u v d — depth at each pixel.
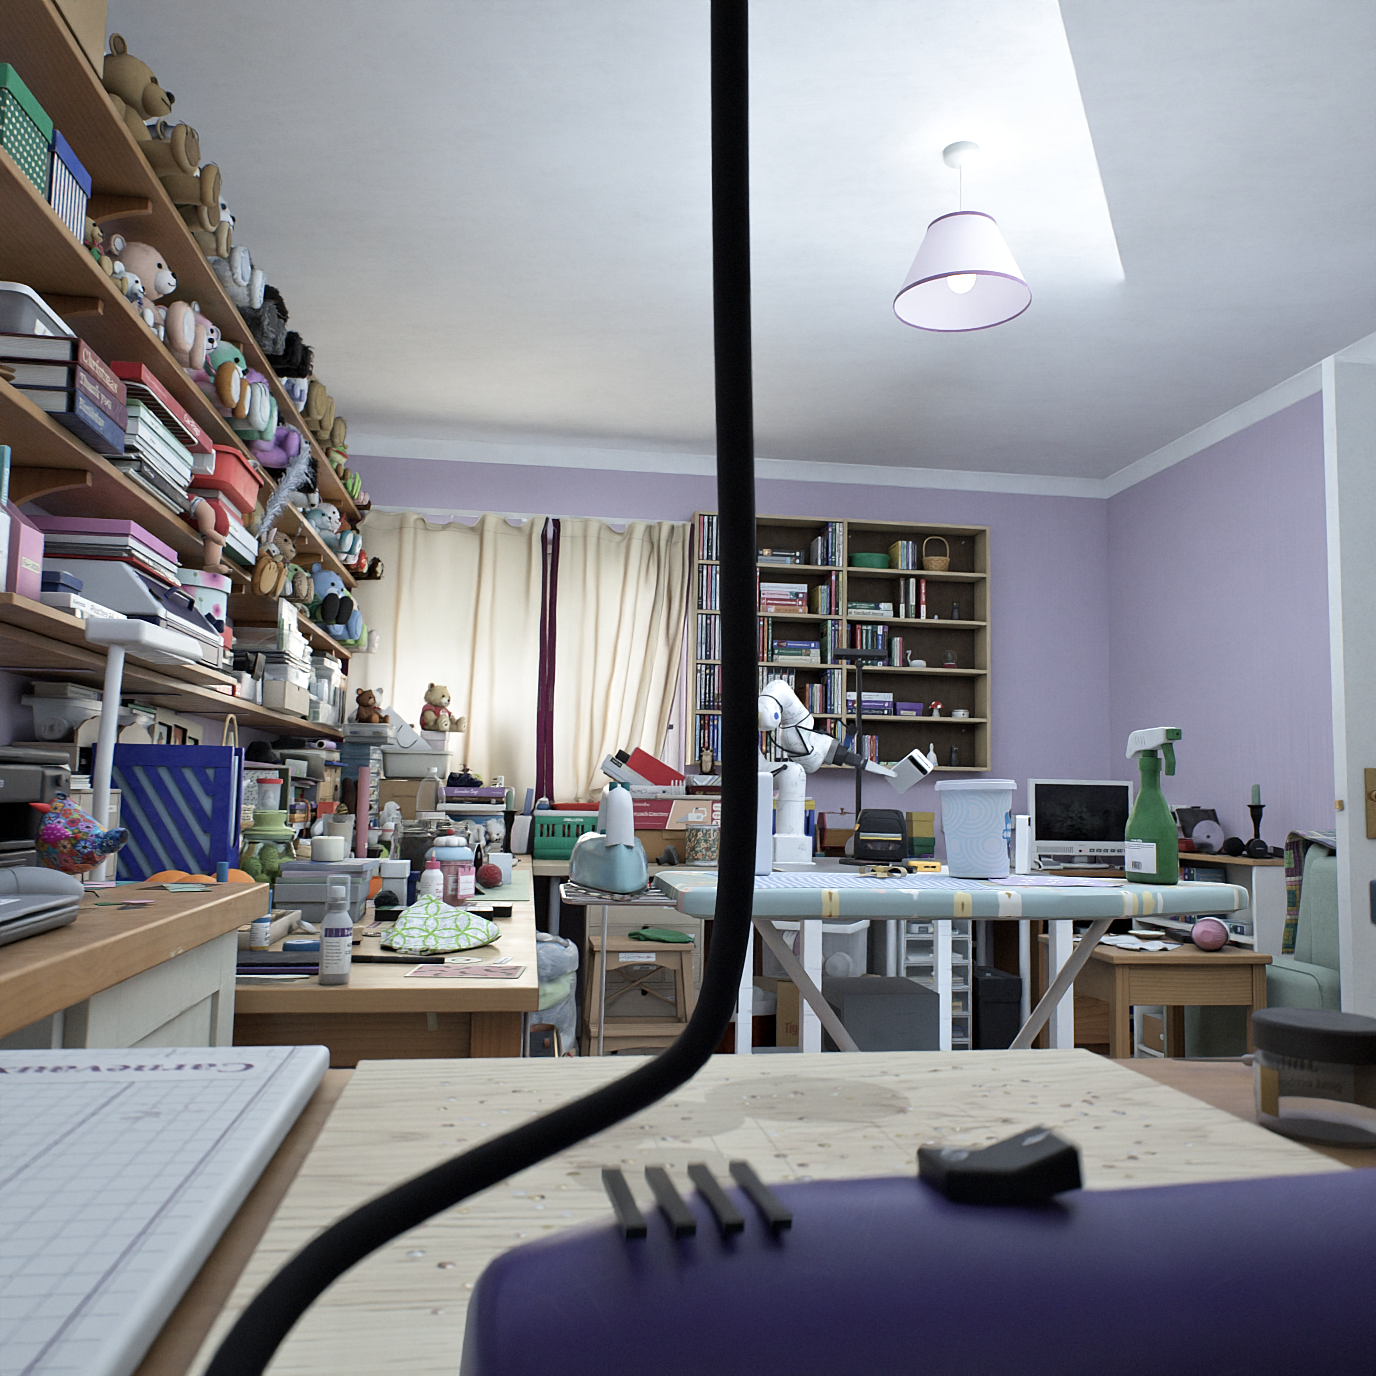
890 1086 0.416
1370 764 2.471
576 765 4.672
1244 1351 0.142
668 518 4.938
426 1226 0.274
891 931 4.310
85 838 1.120
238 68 2.348
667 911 4.079
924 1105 0.391
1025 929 4.383
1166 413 4.312
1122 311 3.426
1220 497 4.363
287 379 3.269
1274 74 2.303
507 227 2.988
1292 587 3.932
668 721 4.737
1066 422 4.436
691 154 2.631
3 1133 0.324
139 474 2.008
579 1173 0.313
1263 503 4.104
